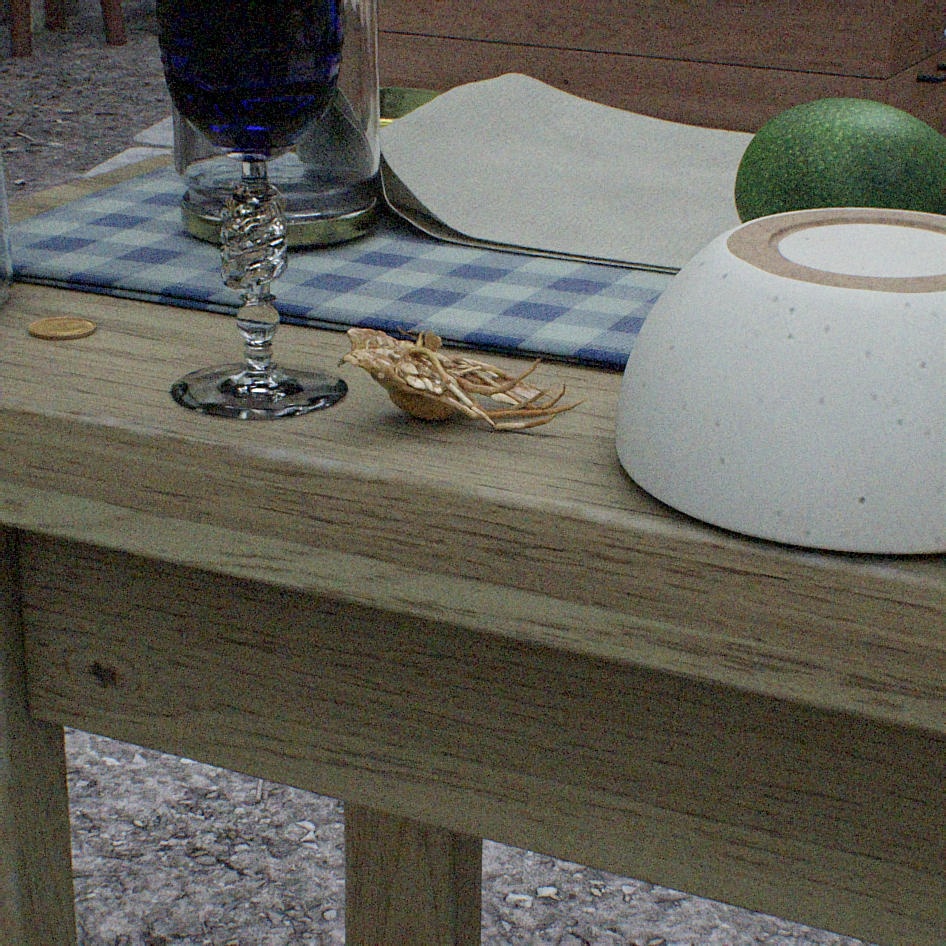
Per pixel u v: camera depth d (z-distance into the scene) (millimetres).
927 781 539
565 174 798
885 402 466
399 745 612
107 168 4230
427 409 552
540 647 580
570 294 659
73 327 627
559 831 596
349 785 625
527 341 611
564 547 505
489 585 518
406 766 613
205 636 632
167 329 631
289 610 615
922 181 626
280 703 627
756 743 558
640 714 572
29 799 685
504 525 511
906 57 3429
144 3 6338
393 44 3721
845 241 514
